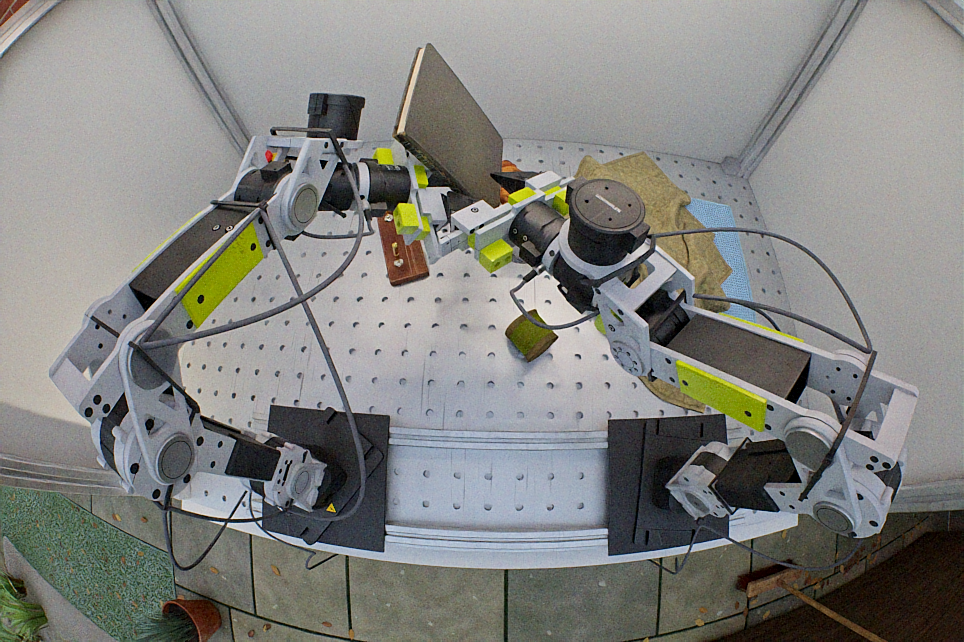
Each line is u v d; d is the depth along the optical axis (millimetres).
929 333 322
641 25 519
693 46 539
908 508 290
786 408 198
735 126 714
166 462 185
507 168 735
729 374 246
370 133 808
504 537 521
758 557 1156
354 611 1089
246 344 649
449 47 596
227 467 268
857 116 414
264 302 681
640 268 663
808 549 1144
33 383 249
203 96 566
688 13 472
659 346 301
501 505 566
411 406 619
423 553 536
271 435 404
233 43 494
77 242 334
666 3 463
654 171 812
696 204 783
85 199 335
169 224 565
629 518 525
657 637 1060
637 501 533
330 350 650
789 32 436
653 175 807
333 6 476
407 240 429
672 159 837
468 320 675
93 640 706
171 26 373
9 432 188
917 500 280
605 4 488
